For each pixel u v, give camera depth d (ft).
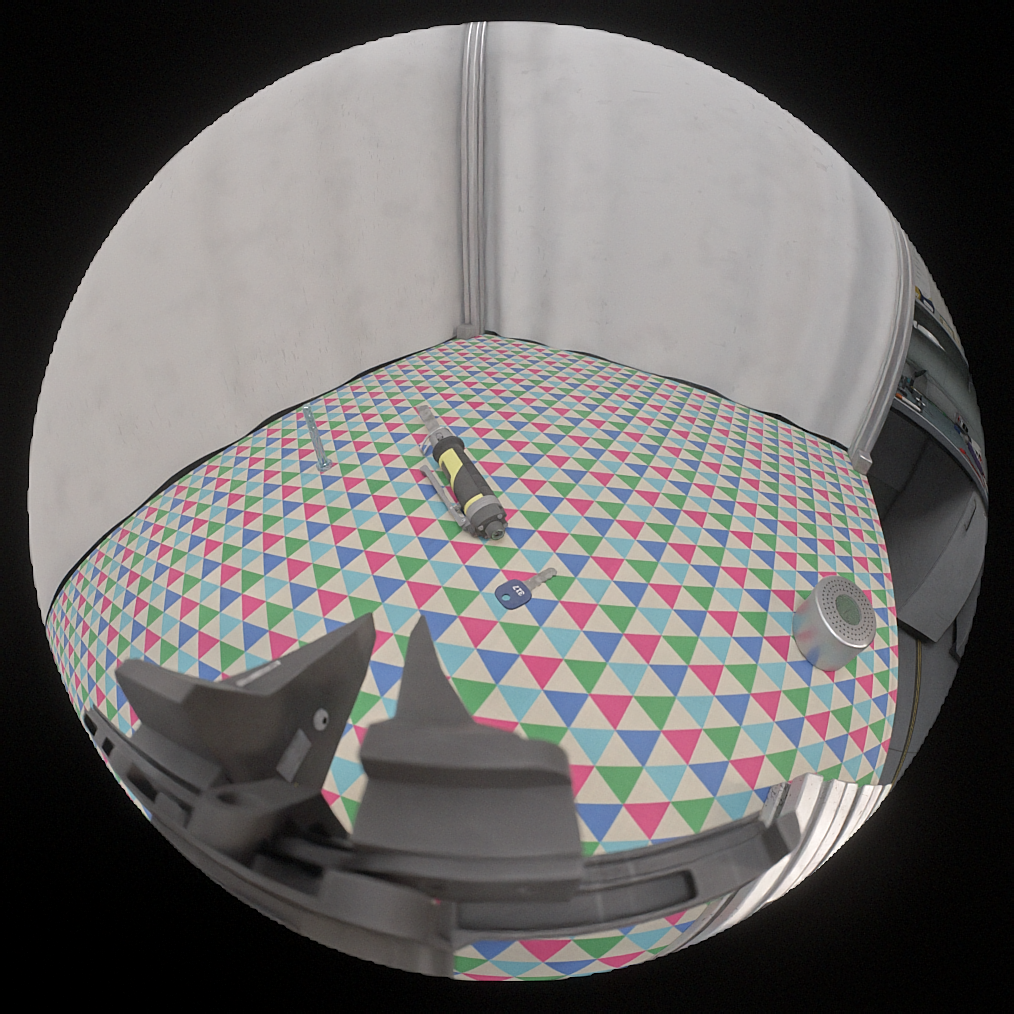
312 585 0.863
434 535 1.007
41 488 0.514
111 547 0.886
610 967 0.174
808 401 1.505
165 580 0.820
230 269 1.079
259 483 1.180
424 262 1.882
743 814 0.438
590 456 1.302
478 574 0.909
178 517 1.032
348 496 1.127
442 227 1.860
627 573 0.910
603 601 0.848
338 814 0.467
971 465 1.523
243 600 0.807
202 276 0.960
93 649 0.558
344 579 0.883
